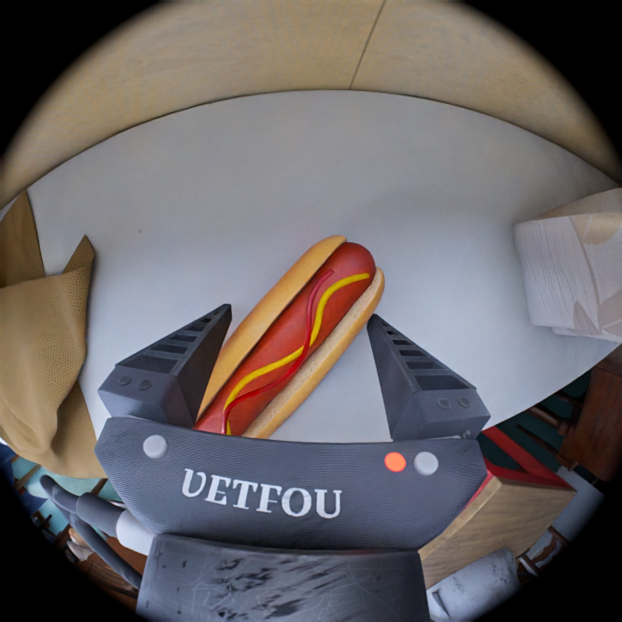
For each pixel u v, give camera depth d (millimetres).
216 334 105
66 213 112
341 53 88
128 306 128
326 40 77
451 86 107
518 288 150
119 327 129
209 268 130
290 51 84
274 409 117
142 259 125
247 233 129
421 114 125
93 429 135
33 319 110
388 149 128
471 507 191
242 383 109
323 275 107
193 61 76
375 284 114
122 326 129
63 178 107
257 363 110
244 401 110
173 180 120
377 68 100
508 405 166
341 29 69
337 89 123
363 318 111
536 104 95
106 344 129
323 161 126
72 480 871
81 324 117
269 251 132
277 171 125
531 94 86
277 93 116
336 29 69
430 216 136
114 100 80
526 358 161
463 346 151
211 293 132
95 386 132
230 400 110
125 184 116
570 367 173
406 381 77
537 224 96
